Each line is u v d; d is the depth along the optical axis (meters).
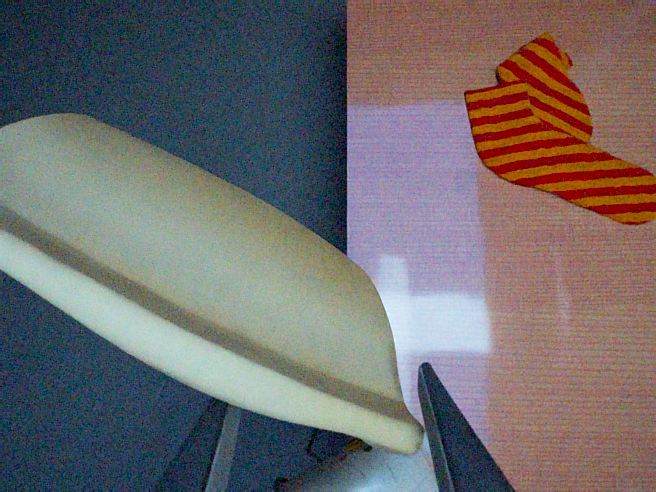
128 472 1.388
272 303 0.213
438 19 0.745
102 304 0.146
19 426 1.438
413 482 0.355
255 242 0.242
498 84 0.718
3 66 1.660
